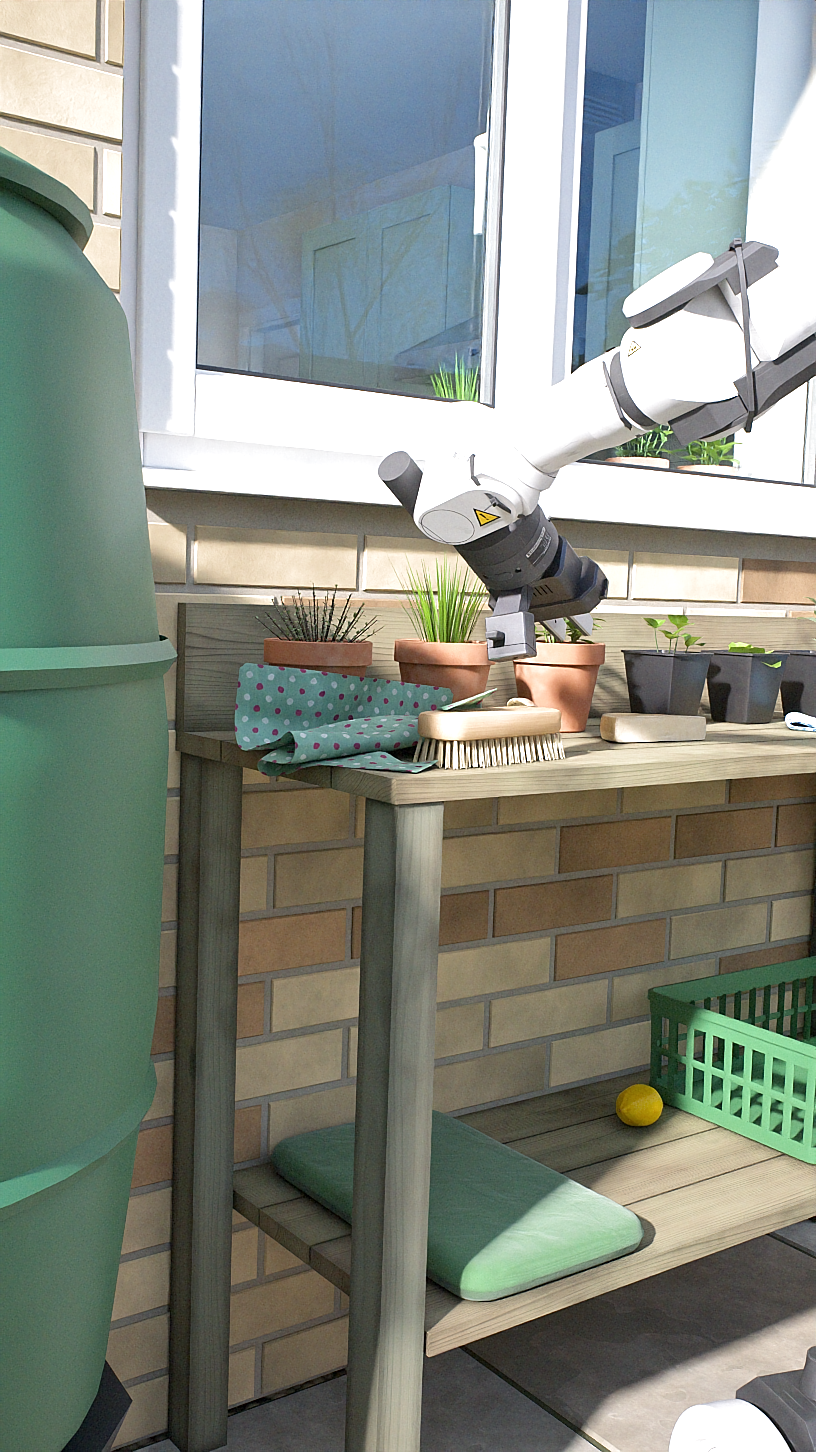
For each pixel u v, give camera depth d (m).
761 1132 1.779
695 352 1.089
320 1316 1.756
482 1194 1.525
